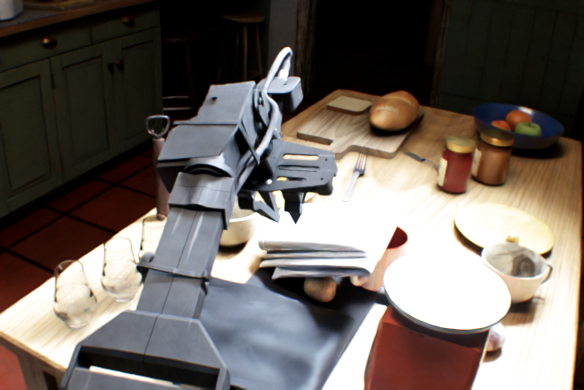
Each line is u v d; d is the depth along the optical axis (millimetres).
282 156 626
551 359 784
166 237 422
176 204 441
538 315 877
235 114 497
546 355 792
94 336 360
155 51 2988
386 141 1450
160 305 382
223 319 817
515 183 1319
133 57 2845
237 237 980
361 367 765
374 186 1262
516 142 1430
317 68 5010
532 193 1276
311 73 4221
